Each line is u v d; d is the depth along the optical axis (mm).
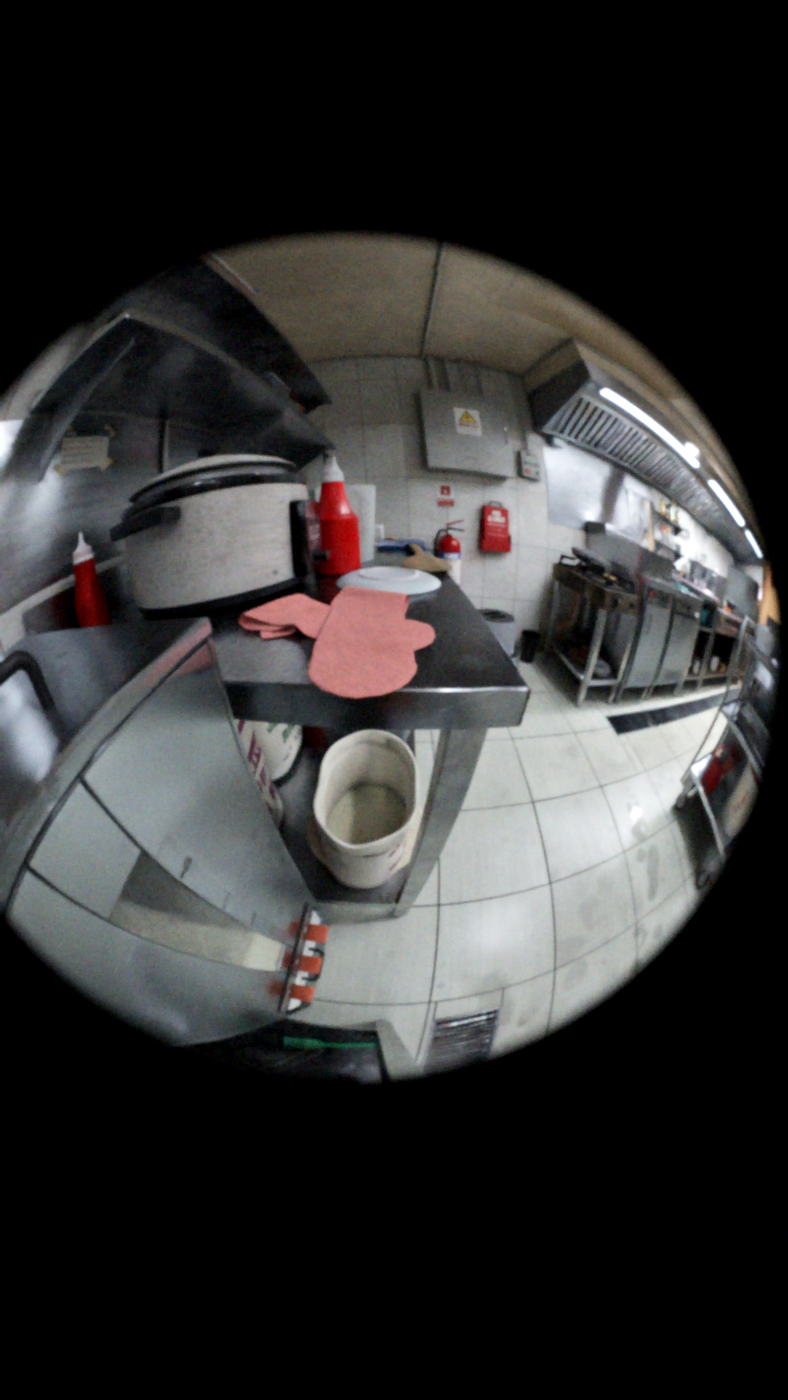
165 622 192
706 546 976
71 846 59
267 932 228
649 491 1128
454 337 781
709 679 1171
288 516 412
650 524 1230
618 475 1207
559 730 1270
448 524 1667
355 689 224
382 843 433
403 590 432
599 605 1148
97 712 97
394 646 276
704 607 971
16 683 118
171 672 158
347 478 1712
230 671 261
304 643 304
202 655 189
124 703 114
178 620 192
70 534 357
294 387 997
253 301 238
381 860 485
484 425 1274
